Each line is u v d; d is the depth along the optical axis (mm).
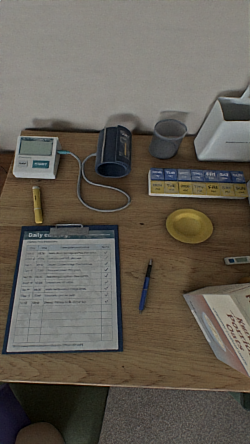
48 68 542
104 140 608
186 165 673
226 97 558
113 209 599
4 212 599
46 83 582
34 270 529
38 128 743
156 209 608
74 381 442
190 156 688
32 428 555
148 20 440
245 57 500
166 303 506
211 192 603
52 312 491
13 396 635
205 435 956
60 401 641
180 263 545
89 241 562
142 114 669
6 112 682
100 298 504
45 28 460
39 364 453
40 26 457
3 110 675
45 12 434
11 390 646
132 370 451
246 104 577
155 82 567
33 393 648
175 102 623
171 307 502
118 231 579
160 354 463
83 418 626
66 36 473
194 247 563
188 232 576
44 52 506
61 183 640
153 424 969
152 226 586
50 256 544
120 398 1006
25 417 615
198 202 619
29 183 639
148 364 456
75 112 671
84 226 581
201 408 995
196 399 1008
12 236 570
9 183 638
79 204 612
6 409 578
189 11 423
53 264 536
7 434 525
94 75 555
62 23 450
